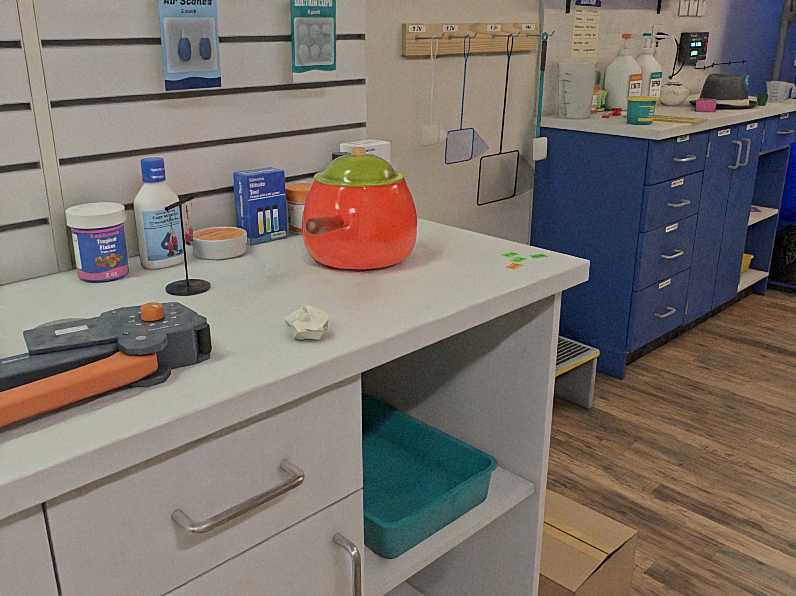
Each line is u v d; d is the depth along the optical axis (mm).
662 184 2583
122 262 1043
